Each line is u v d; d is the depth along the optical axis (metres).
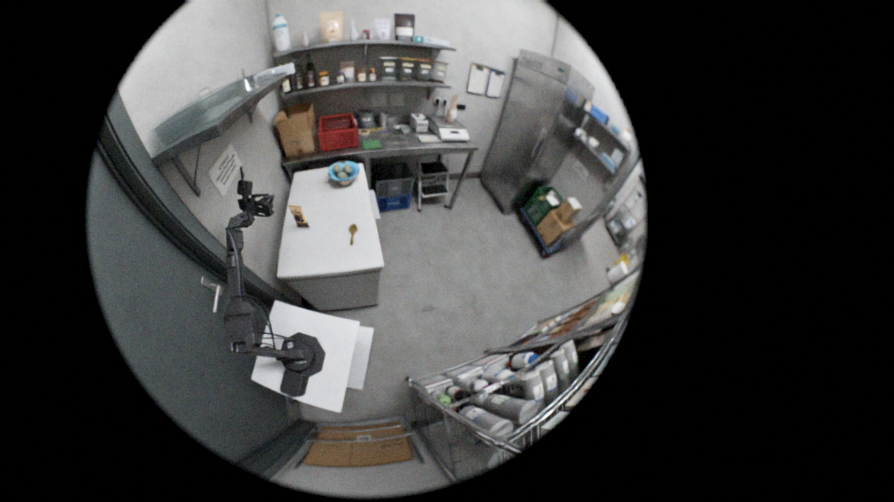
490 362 0.823
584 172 1.136
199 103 0.443
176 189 0.385
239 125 0.767
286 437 0.537
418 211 2.177
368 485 0.217
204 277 0.562
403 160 2.227
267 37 0.907
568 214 1.245
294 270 0.851
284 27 0.795
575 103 0.804
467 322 1.341
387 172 2.109
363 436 0.669
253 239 0.881
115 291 0.150
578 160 1.191
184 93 0.349
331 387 0.550
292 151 1.381
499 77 1.359
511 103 1.467
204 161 0.524
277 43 0.878
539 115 1.150
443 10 0.879
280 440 0.484
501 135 1.803
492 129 1.930
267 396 0.662
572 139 1.139
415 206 2.229
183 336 0.355
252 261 0.835
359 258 0.888
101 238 0.133
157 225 0.351
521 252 1.720
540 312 1.241
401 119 1.777
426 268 1.715
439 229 1.999
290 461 0.353
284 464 0.297
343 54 1.217
